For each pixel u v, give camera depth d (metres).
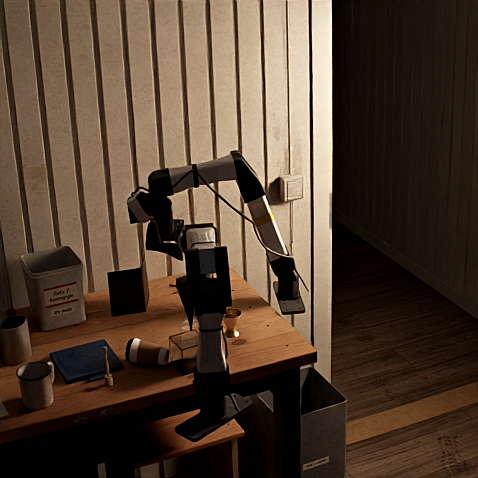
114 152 2.657
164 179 2.470
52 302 2.532
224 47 2.681
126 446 2.325
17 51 2.438
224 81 2.720
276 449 2.590
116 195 2.708
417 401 3.689
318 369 3.249
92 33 2.512
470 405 3.647
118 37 2.540
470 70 3.999
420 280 4.711
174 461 3.143
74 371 2.335
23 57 2.450
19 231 2.622
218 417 2.110
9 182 2.559
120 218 2.739
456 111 4.160
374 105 4.833
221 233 2.899
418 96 4.428
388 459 3.349
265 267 3.021
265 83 2.778
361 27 4.810
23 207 2.609
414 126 4.514
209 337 1.994
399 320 4.329
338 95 5.179
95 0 2.477
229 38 2.677
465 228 4.272
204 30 2.637
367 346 4.119
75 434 2.235
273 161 2.884
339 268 4.880
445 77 4.186
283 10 2.723
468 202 4.210
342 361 4.009
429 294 4.563
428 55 4.278
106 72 2.562
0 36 2.406
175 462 3.147
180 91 2.674
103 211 2.708
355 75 4.957
